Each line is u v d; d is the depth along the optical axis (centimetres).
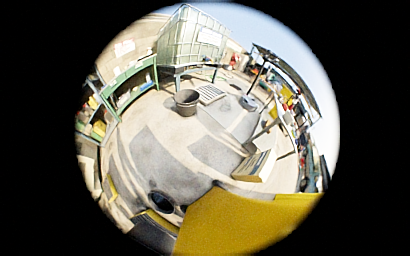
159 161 63.0
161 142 72.8
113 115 38.7
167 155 68.1
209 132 88.5
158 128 79.4
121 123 64.5
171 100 103.4
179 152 72.3
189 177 62.3
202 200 40.1
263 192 55.3
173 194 48.6
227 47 137.0
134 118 77.1
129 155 51.5
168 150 70.8
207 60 70.2
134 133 67.5
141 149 62.3
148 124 78.7
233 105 119.8
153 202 31.4
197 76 158.9
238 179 58.5
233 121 102.7
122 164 38.2
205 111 102.2
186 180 60.2
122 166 36.6
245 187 62.0
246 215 6.6
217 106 110.9
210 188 59.5
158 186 48.6
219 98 119.4
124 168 37.5
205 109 103.9
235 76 222.5
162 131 78.8
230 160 76.9
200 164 70.5
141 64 31.0
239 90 156.6
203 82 143.6
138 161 54.1
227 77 191.2
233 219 7.6
